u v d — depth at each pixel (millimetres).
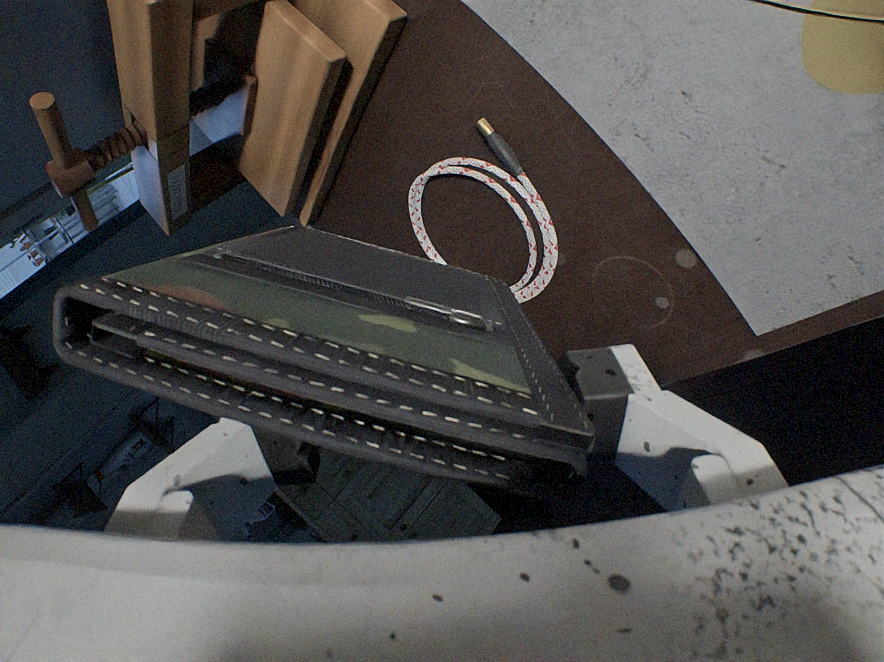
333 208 431
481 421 74
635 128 213
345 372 68
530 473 77
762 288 220
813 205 176
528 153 265
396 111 305
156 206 358
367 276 122
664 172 218
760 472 59
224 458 77
